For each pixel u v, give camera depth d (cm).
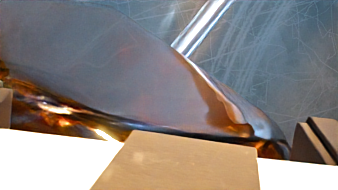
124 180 6.0
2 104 13.9
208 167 6.8
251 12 35.5
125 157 6.8
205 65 35.3
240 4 35.2
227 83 35.8
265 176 7.3
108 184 5.8
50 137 7.7
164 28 34.4
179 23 34.6
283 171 7.5
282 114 37.0
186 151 7.4
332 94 37.6
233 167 6.9
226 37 35.4
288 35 36.3
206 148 7.6
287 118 37.1
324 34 36.8
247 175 6.7
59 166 6.9
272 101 36.7
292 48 36.5
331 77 37.4
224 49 35.5
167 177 6.3
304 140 14.2
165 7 34.2
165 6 34.2
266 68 36.3
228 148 7.8
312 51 36.8
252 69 36.1
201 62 35.3
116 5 33.6
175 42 33.4
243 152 7.7
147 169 6.4
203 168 6.8
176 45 33.3
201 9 33.6
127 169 6.3
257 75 36.2
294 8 36.1
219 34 35.2
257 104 36.5
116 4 33.6
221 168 6.8
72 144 7.6
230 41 35.5
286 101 36.9
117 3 33.6
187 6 34.5
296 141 14.8
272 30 36.0
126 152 7.0
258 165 7.6
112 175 6.1
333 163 12.5
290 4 36.0
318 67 37.1
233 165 7.0
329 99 37.6
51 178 6.5
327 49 37.0
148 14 34.1
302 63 36.8
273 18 35.9
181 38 33.3
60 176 6.6
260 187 6.3
